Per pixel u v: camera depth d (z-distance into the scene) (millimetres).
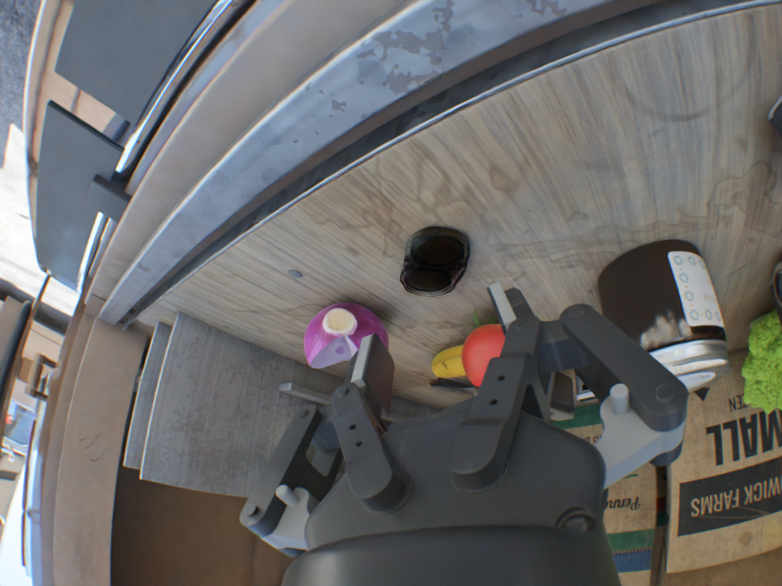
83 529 328
